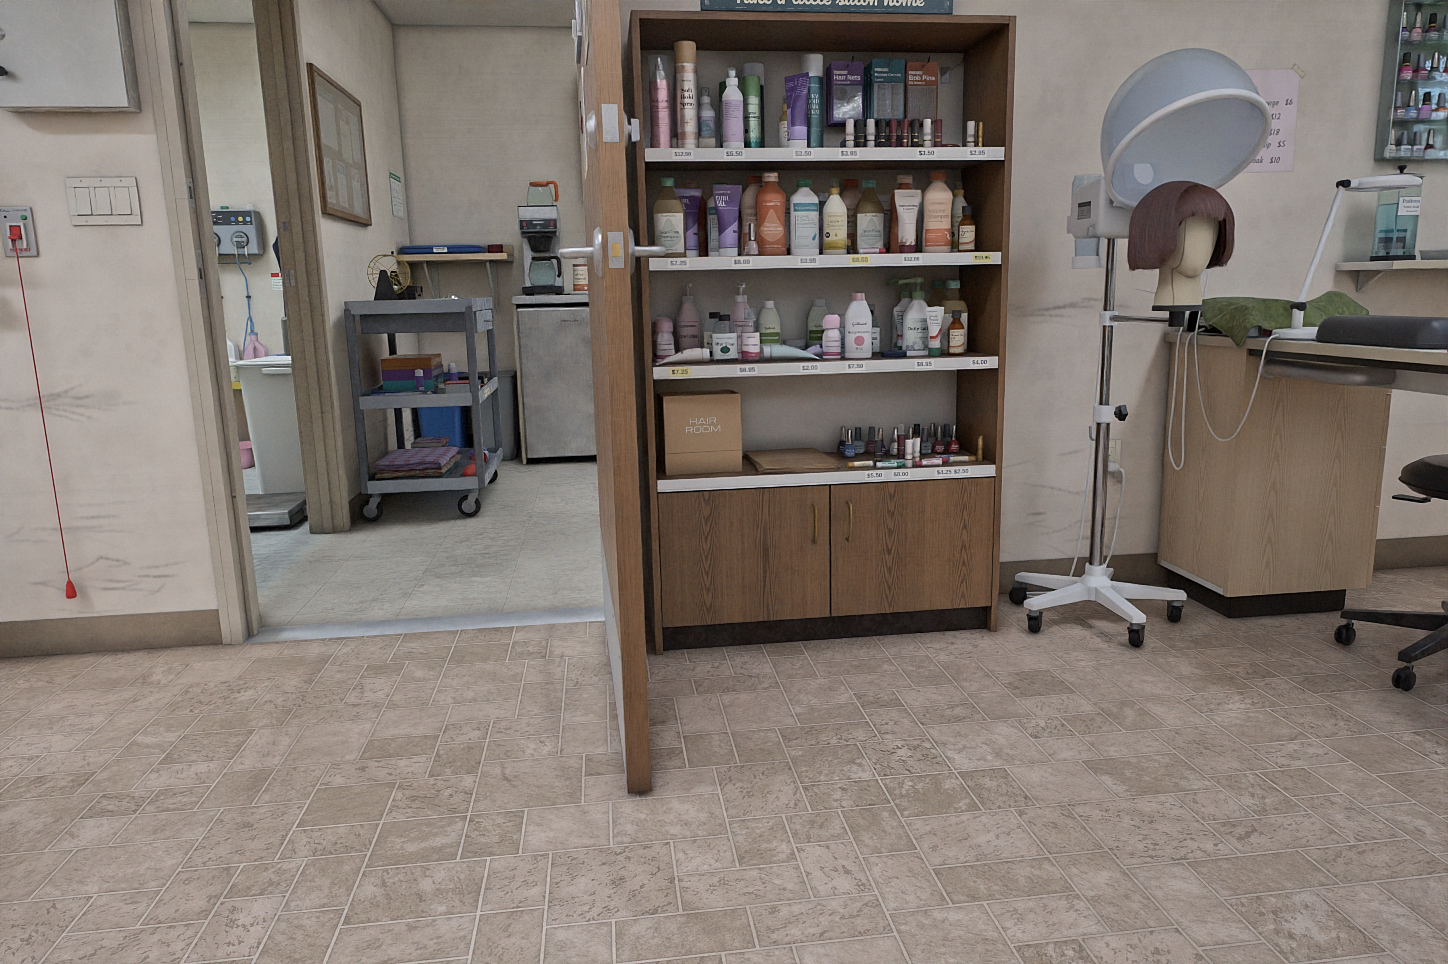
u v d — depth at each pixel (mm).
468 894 1557
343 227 4209
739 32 2406
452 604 3018
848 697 2271
